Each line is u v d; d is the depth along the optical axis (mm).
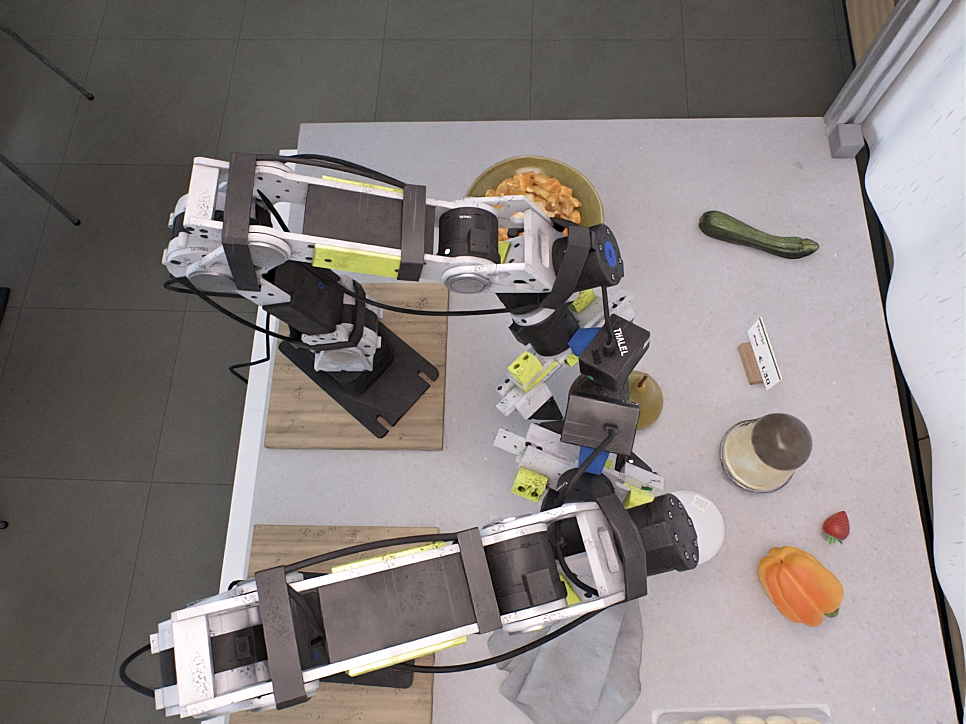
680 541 536
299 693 435
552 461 668
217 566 1753
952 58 867
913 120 939
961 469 855
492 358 997
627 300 770
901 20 879
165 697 483
